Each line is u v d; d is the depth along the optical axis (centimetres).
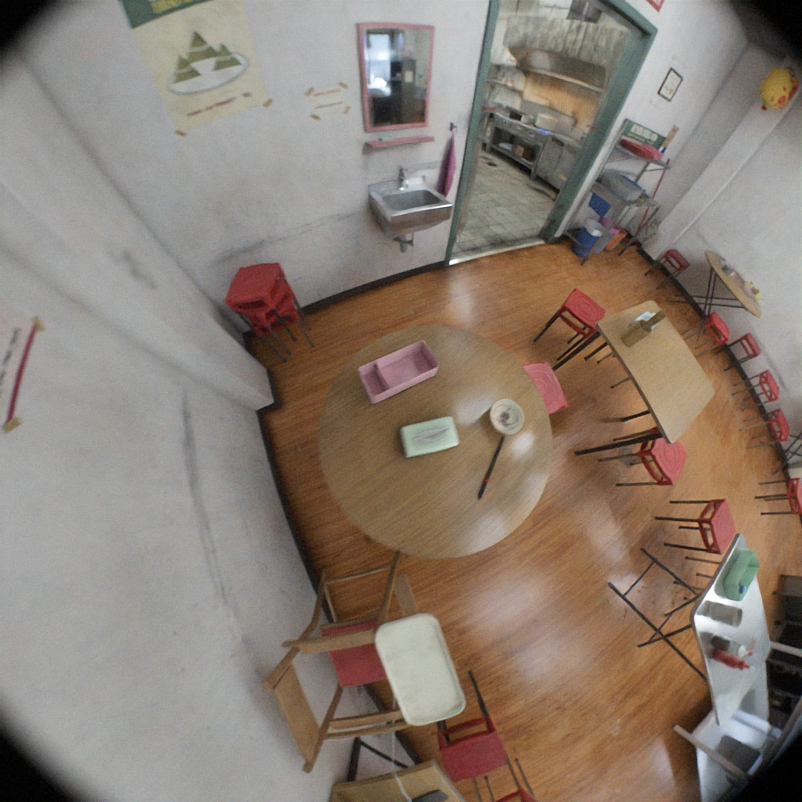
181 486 64.6
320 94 67.2
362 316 189.6
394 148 103.3
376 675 61.6
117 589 28.7
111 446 43.8
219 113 56.7
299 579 104.3
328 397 84.7
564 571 118.8
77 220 31.0
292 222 119.9
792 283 87.8
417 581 120.6
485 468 75.5
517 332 185.3
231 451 104.2
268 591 78.4
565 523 130.7
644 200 158.4
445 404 83.9
